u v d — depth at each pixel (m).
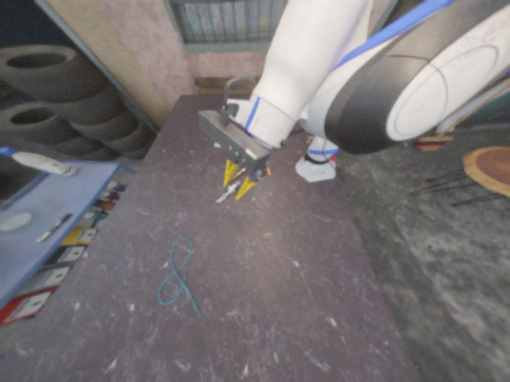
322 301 0.440
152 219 0.609
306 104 0.181
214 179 0.703
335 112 0.129
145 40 1.285
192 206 0.631
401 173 1.610
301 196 0.628
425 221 1.336
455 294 1.084
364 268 0.479
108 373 0.401
